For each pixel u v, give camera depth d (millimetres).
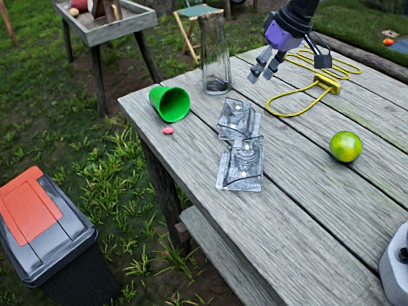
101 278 1036
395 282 354
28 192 961
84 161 1857
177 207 1121
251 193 559
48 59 3390
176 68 2703
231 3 4251
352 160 563
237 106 734
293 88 822
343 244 462
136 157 1831
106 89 2555
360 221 483
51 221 880
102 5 1856
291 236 481
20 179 1016
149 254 1324
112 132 2058
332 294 398
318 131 673
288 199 539
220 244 1034
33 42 4068
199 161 638
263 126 706
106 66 2941
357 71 870
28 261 794
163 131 714
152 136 719
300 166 597
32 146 2047
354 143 551
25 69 3271
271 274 435
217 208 541
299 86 827
